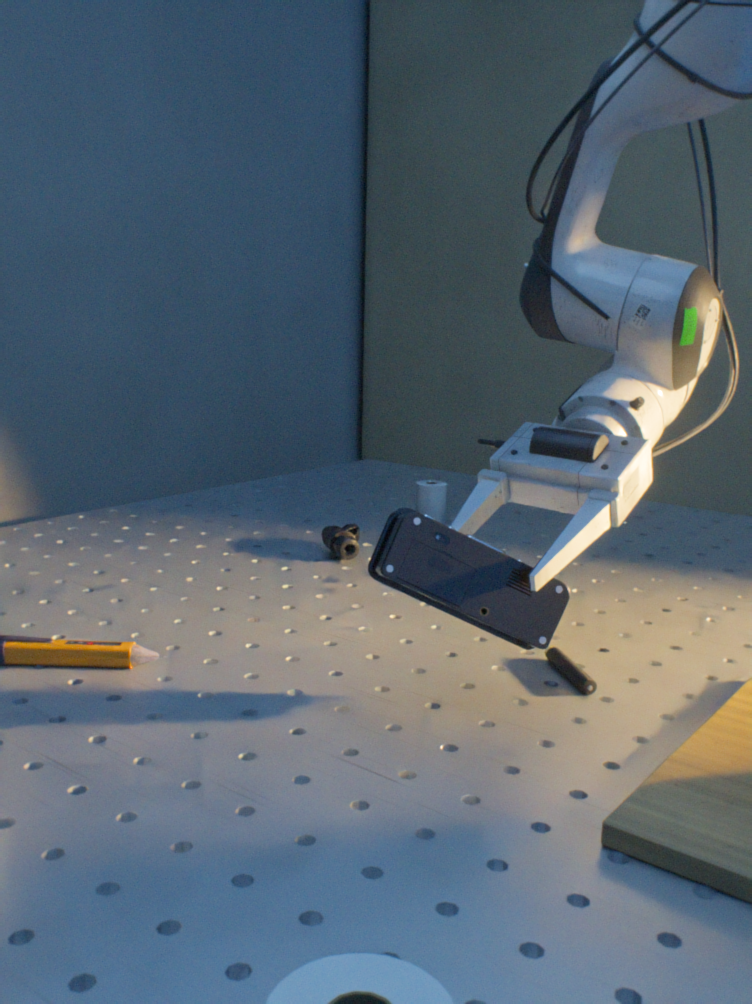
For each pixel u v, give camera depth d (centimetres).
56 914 48.1
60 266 144.4
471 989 43.5
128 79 148.9
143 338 158.6
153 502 145.1
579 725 71.1
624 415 83.8
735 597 103.5
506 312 179.7
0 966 44.3
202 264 166.4
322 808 58.7
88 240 147.5
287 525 132.2
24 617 92.2
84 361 150.2
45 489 148.0
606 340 87.0
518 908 49.4
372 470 176.7
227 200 168.7
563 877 52.1
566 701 75.4
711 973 44.9
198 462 172.5
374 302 198.6
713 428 158.8
